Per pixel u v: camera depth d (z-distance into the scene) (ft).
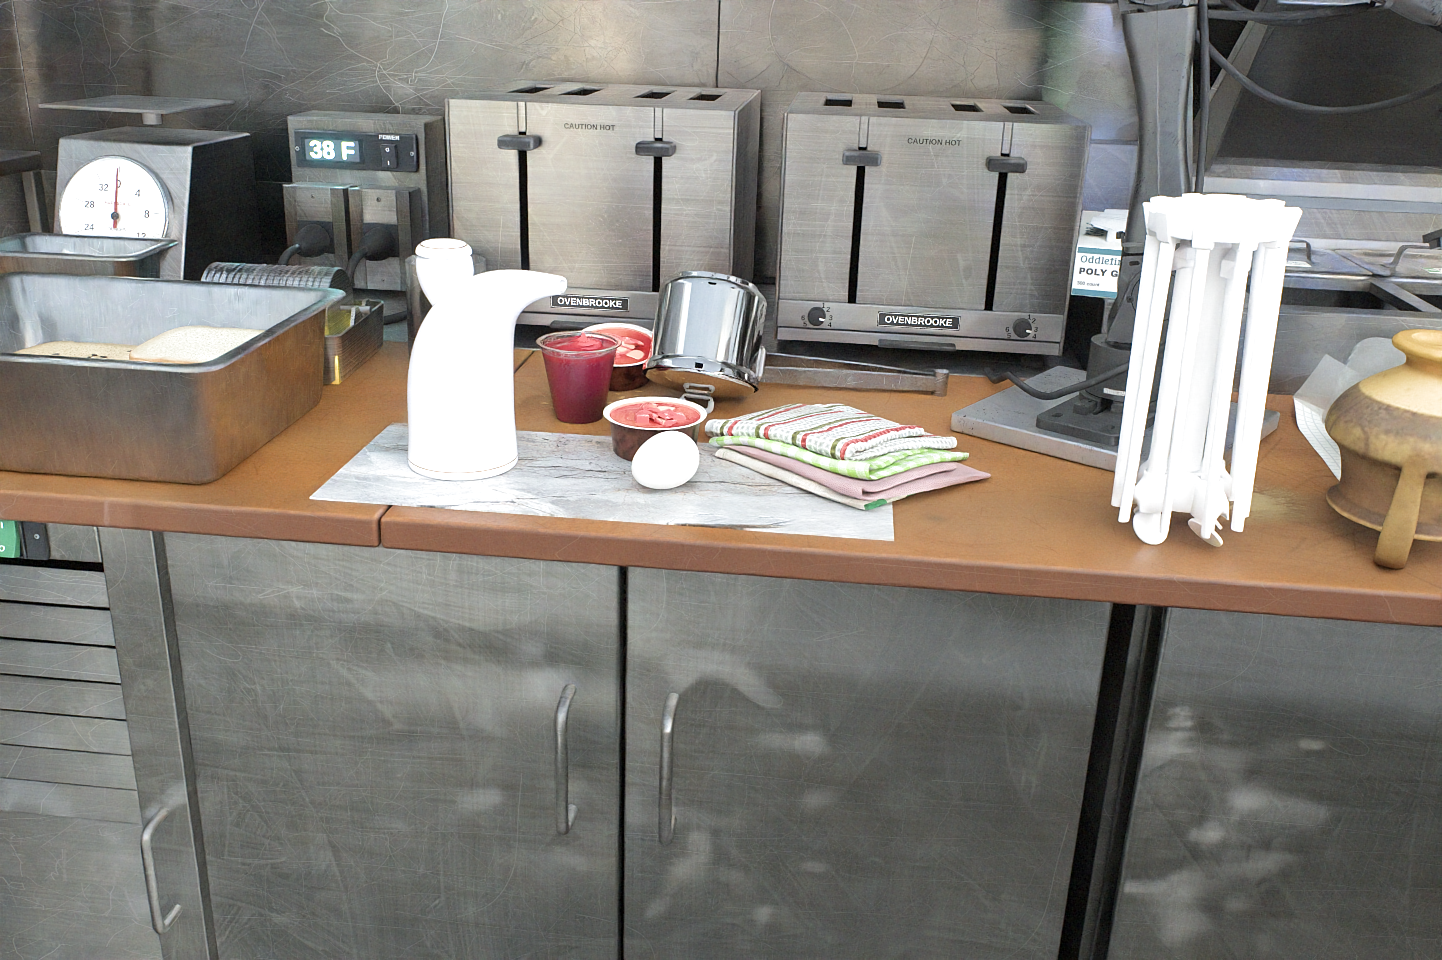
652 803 3.327
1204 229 2.661
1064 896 3.291
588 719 3.260
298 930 3.607
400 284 5.060
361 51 5.456
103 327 3.839
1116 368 3.591
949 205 4.210
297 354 3.550
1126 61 5.143
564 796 3.200
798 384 4.079
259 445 3.394
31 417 3.119
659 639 3.157
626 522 3.037
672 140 4.234
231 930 3.632
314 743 3.377
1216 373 2.837
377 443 3.480
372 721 3.334
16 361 3.009
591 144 4.267
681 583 3.097
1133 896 3.269
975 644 3.073
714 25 5.265
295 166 5.089
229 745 3.411
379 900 3.534
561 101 4.293
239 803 3.472
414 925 3.552
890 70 5.252
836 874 3.343
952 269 4.281
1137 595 2.875
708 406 3.830
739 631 3.124
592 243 4.383
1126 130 5.233
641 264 4.390
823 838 3.309
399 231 4.985
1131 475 2.938
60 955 3.795
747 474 3.347
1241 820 3.157
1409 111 4.581
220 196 5.113
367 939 3.589
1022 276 4.264
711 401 3.829
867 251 4.291
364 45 5.446
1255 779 3.113
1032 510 3.189
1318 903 3.216
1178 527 3.116
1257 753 3.088
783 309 4.384
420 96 5.495
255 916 3.606
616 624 3.162
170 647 3.360
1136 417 2.890
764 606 3.094
